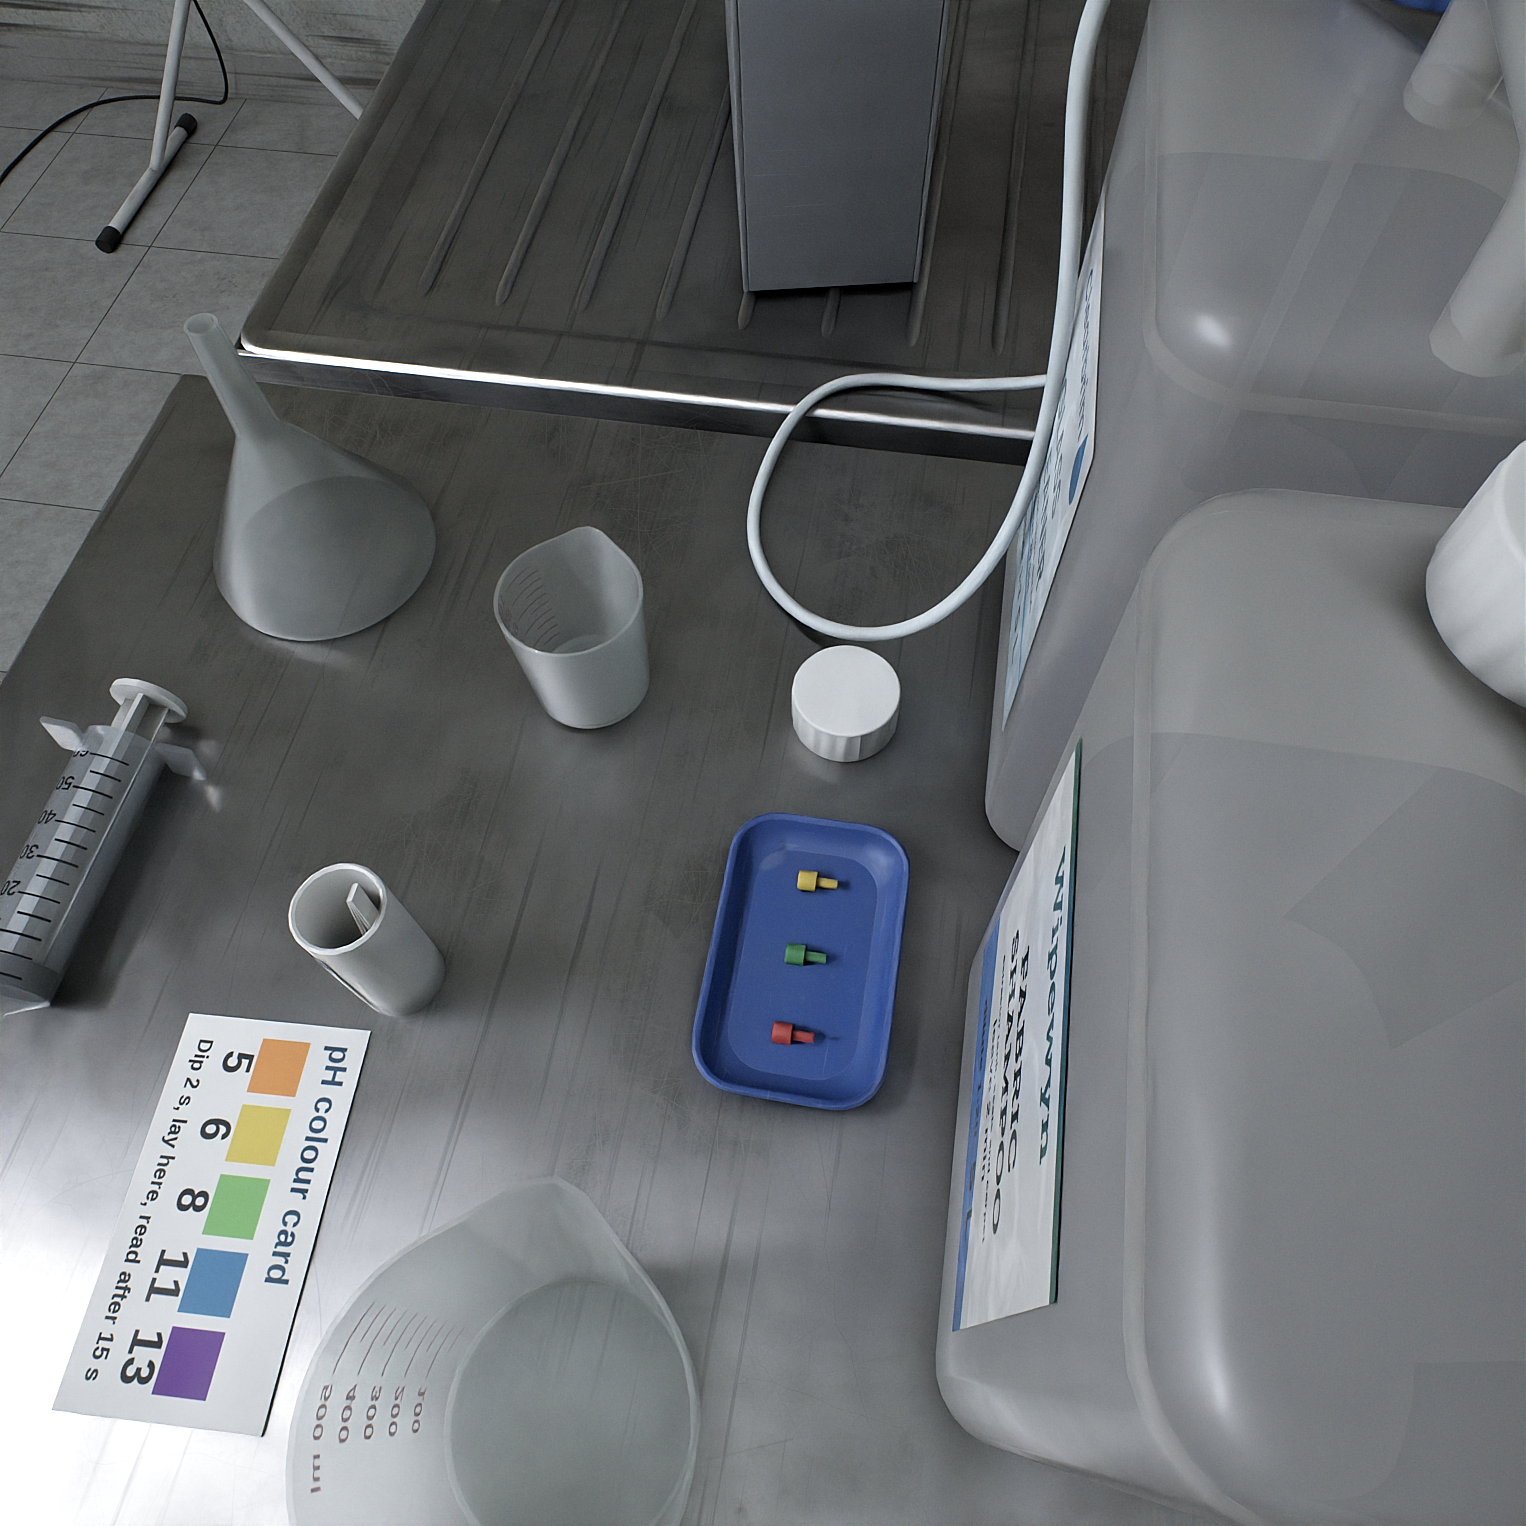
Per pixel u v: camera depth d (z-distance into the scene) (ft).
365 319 1.971
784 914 1.416
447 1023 1.374
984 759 1.529
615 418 1.922
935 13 1.601
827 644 1.626
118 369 6.187
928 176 1.820
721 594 1.674
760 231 1.892
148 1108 1.334
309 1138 1.309
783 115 1.720
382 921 1.197
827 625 1.594
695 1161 1.289
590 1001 1.382
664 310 1.986
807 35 1.619
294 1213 1.270
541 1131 1.309
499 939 1.424
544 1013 1.376
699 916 1.431
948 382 1.829
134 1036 1.376
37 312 6.429
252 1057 1.357
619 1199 1.271
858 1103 1.271
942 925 1.417
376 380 1.942
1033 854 0.970
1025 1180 0.790
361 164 2.183
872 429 1.842
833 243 1.919
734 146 2.095
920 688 1.586
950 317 1.965
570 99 2.303
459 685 1.609
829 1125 1.304
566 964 1.406
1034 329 1.945
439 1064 1.350
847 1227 1.251
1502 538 0.547
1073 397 1.138
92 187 6.969
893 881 1.422
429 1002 1.386
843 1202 1.264
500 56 2.383
